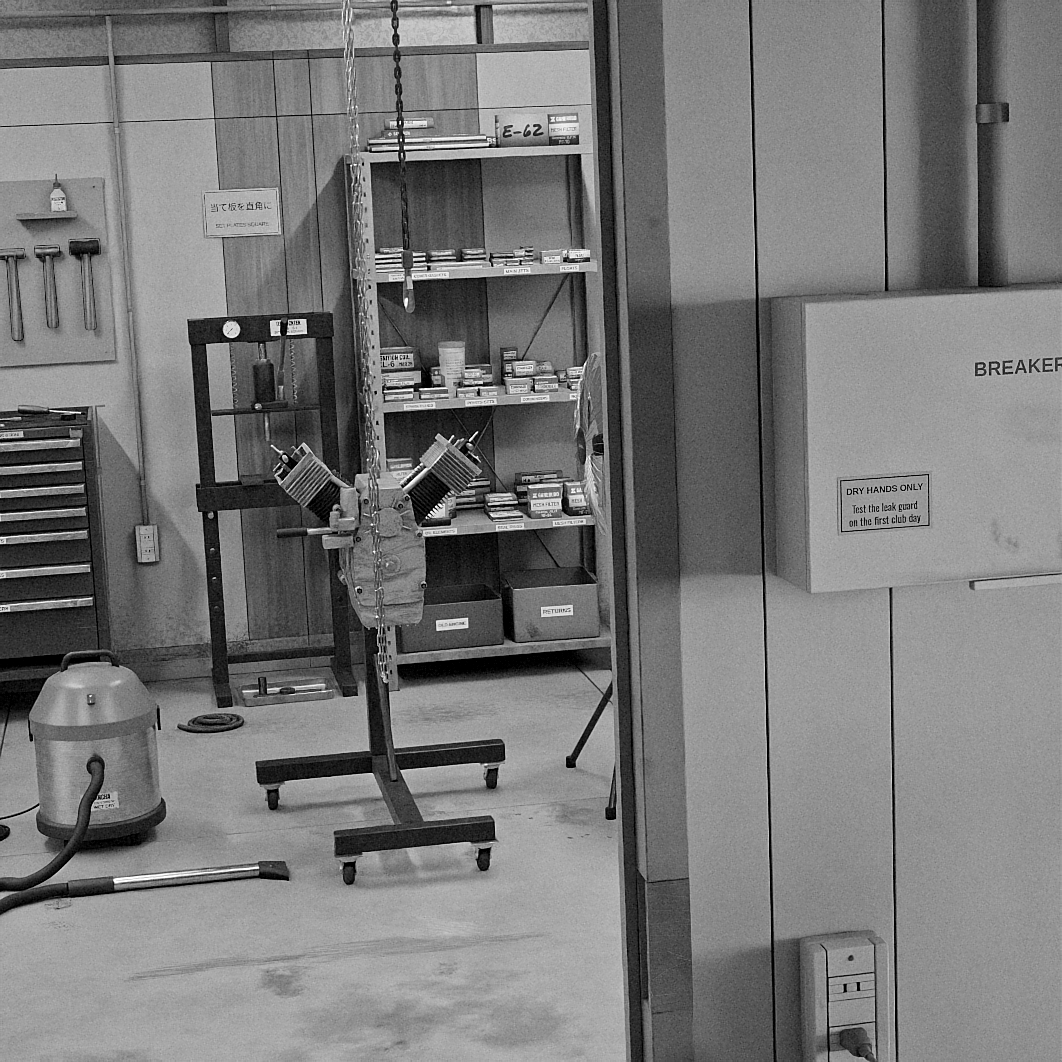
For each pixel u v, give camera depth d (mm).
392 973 4669
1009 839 1997
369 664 5869
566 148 7004
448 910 5048
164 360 7295
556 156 7442
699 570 1895
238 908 5123
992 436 1825
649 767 1908
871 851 1972
